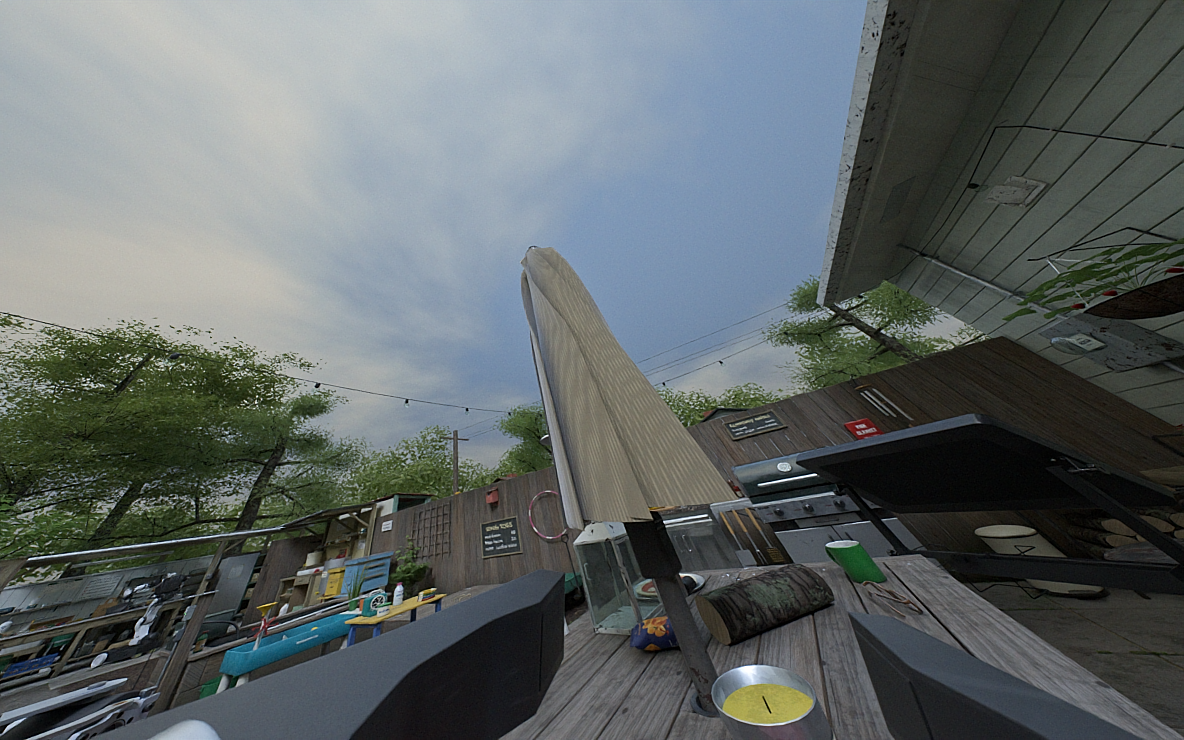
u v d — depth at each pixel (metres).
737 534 2.450
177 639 2.366
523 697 0.063
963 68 1.344
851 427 2.456
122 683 0.217
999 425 0.876
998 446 0.909
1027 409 2.011
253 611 5.476
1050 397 1.979
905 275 2.625
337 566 5.211
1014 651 0.407
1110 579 0.751
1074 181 1.374
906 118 1.504
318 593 4.948
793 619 0.608
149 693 0.213
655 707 0.440
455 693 0.054
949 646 0.056
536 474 4.171
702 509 2.347
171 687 2.228
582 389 0.644
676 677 0.499
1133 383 1.723
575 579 2.947
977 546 1.889
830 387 2.686
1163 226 1.246
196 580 7.309
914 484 1.172
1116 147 1.210
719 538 2.203
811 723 0.273
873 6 1.158
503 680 0.062
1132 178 1.229
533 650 0.067
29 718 0.196
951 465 1.033
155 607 5.310
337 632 2.410
